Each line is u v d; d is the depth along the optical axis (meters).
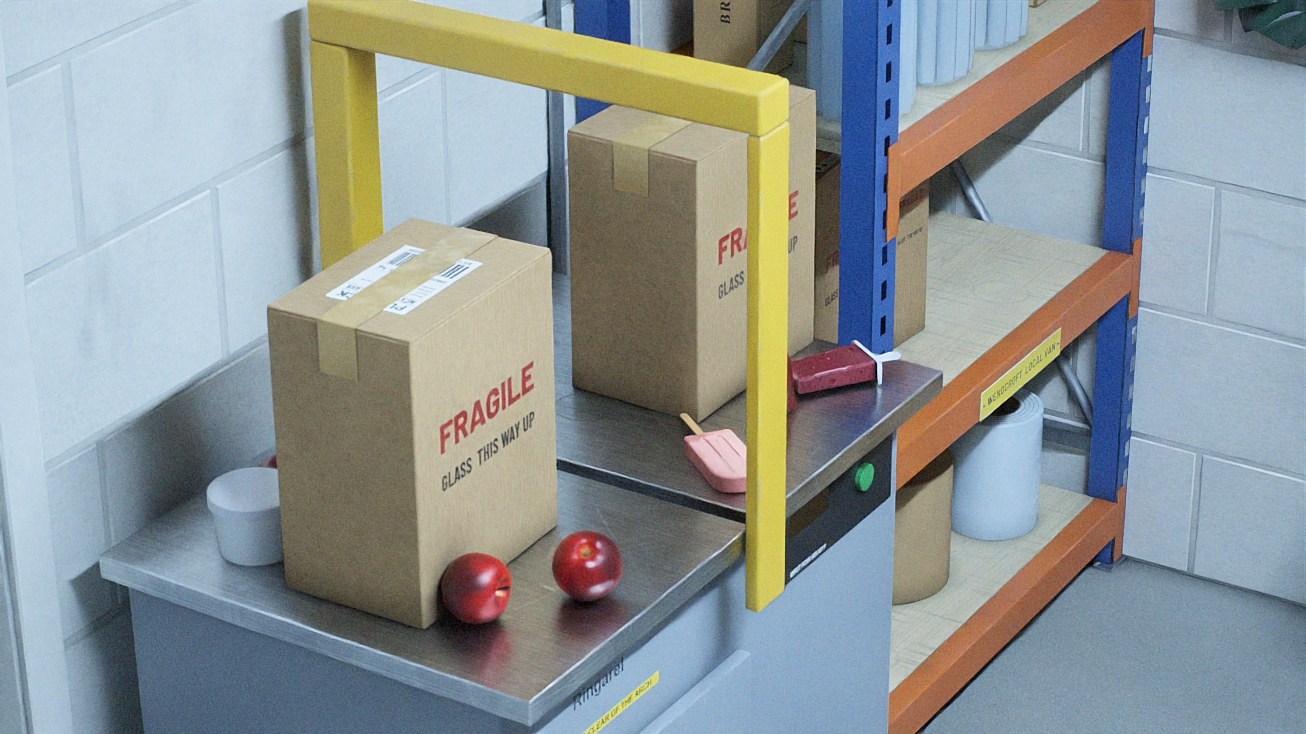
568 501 3.546
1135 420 4.931
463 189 3.996
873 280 4.018
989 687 4.689
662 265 3.659
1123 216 4.758
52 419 3.401
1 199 3.226
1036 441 4.814
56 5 3.255
